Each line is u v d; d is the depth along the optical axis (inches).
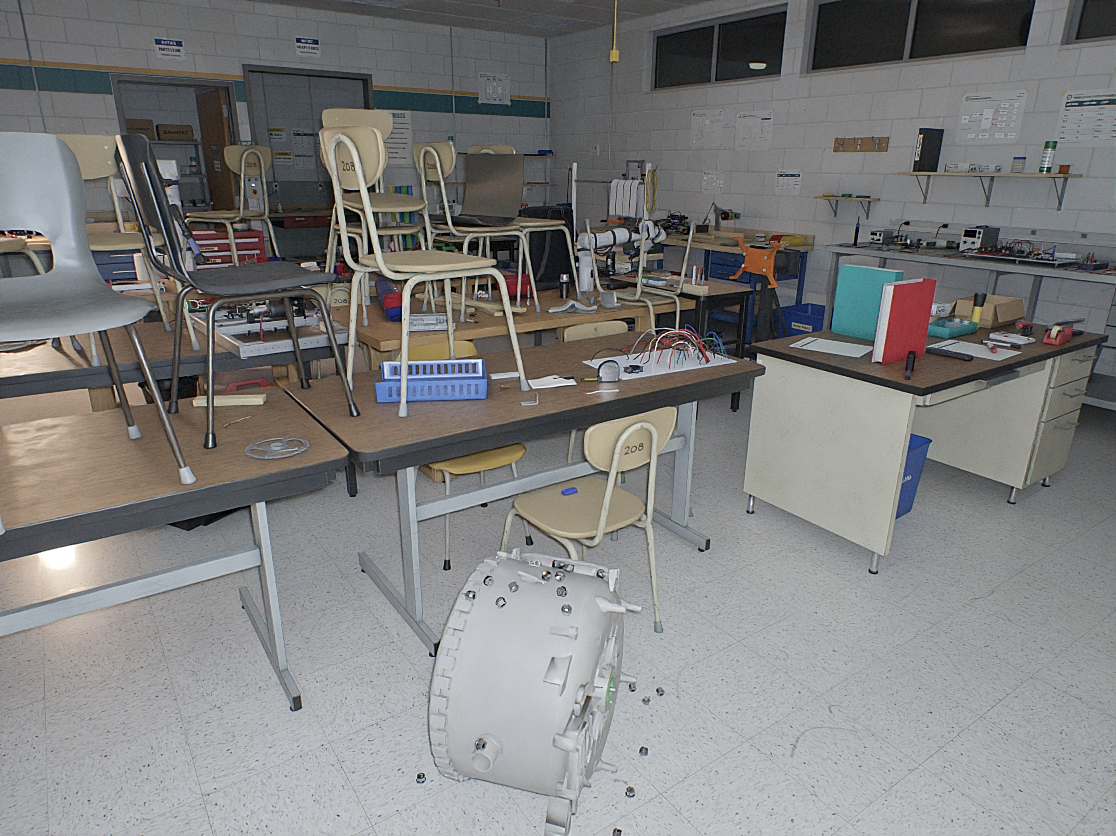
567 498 91.77
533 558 74.24
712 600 99.78
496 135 345.89
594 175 338.99
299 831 64.62
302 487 70.99
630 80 307.85
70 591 100.27
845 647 90.27
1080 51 177.12
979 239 190.95
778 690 82.71
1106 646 90.99
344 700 80.45
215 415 82.58
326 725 76.84
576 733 56.41
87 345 113.33
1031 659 88.41
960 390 103.75
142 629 92.29
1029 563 110.05
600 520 80.62
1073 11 179.45
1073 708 80.42
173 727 76.35
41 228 66.24
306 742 74.56
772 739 75.60
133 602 97.92
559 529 83.66
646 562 109.19
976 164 197.91
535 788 62.00
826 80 233.71
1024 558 111.45
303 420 81.28
